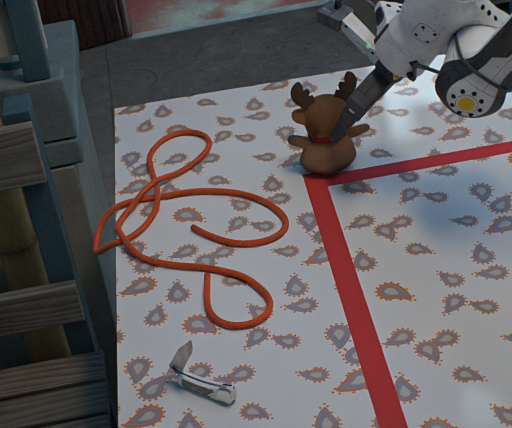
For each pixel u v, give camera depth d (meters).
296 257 1.704
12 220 2.188
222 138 2.025
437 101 2.038
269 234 1.762
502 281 1.595
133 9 4.809
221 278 1.684
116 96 4.161
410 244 1.695
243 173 1.919
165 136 2.036
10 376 2.249
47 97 2.165
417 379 1.453
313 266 1.680
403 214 1.761
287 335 1.558
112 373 2.573
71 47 2.583
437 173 1.844
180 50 4.415
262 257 1.715
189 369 1.525
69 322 2.203
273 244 1.739
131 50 4.472
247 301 1.631
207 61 4.305
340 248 1.708
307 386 1.469
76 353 2.280
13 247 2.217
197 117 2.100
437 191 1.801
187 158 1.983
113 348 2.533
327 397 1.447
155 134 2.067
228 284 1.670
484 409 1.394
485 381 1.434
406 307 1.575
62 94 2.167
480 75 1.510
